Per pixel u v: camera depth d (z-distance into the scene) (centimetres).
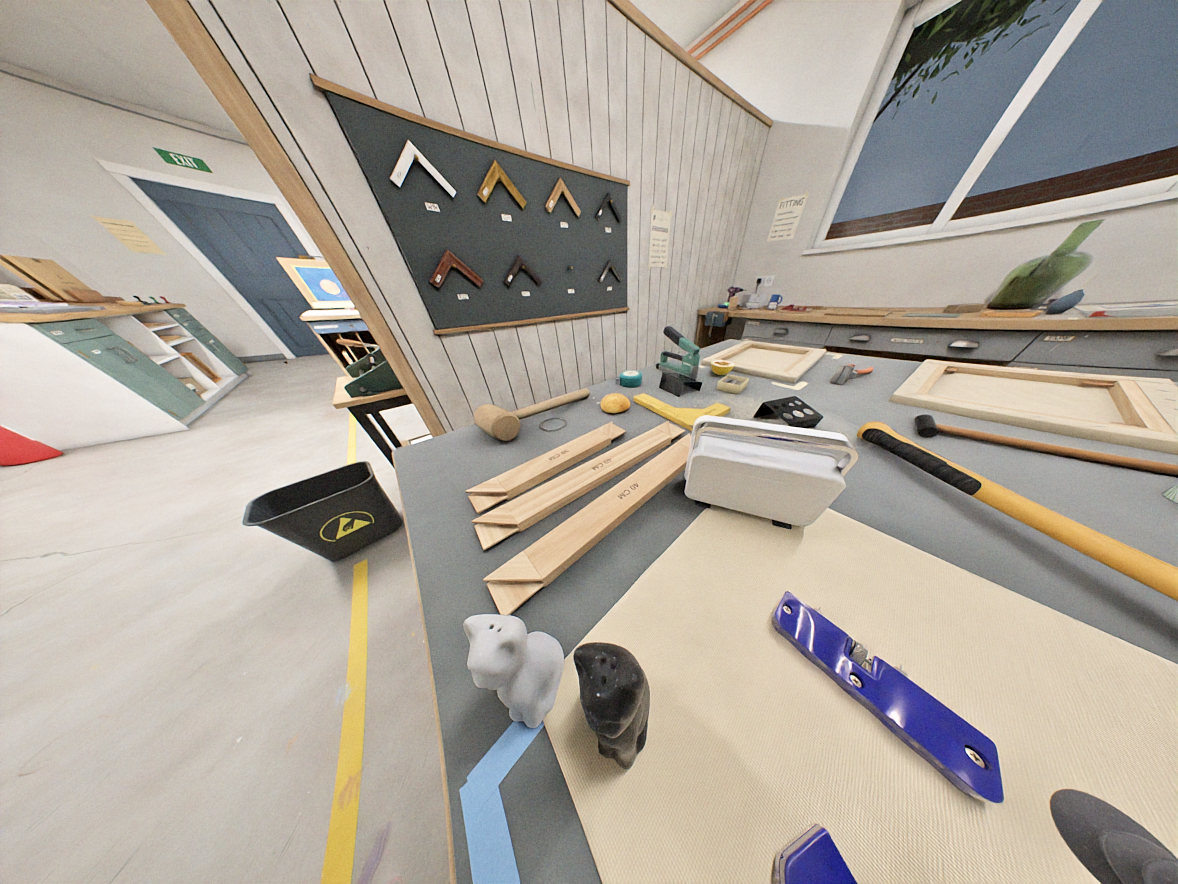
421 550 30.3
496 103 97.2
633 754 16.2
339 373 384.5
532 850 14.9
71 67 295.4
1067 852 15.5
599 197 132.3
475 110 94.4
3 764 84.9
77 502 169.3
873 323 155.5
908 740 17.3
